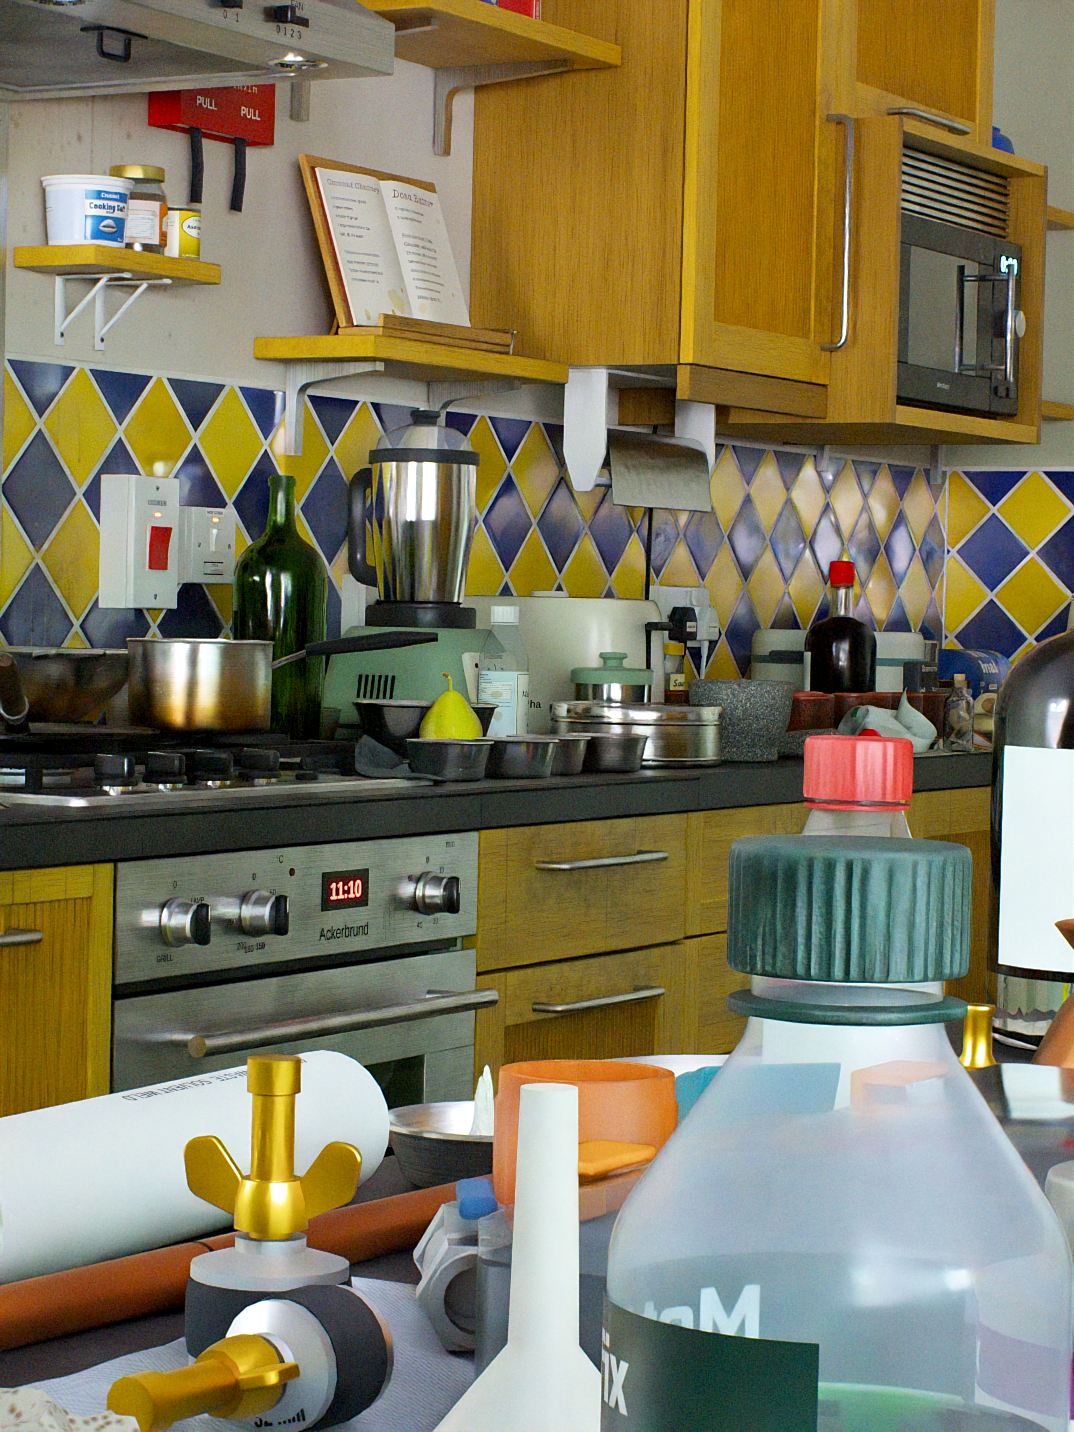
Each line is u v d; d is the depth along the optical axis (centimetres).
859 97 479.6
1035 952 139.3
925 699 473.0
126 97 387.3
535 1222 59.7
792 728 437.8
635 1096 87.5
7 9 312.7
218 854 301.4
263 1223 76.9
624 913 367.6
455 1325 79.0
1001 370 501.7
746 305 452.2
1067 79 583.7
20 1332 79.9
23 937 271.7
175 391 396.1
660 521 501.8
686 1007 381.1
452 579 408.7
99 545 384.6
